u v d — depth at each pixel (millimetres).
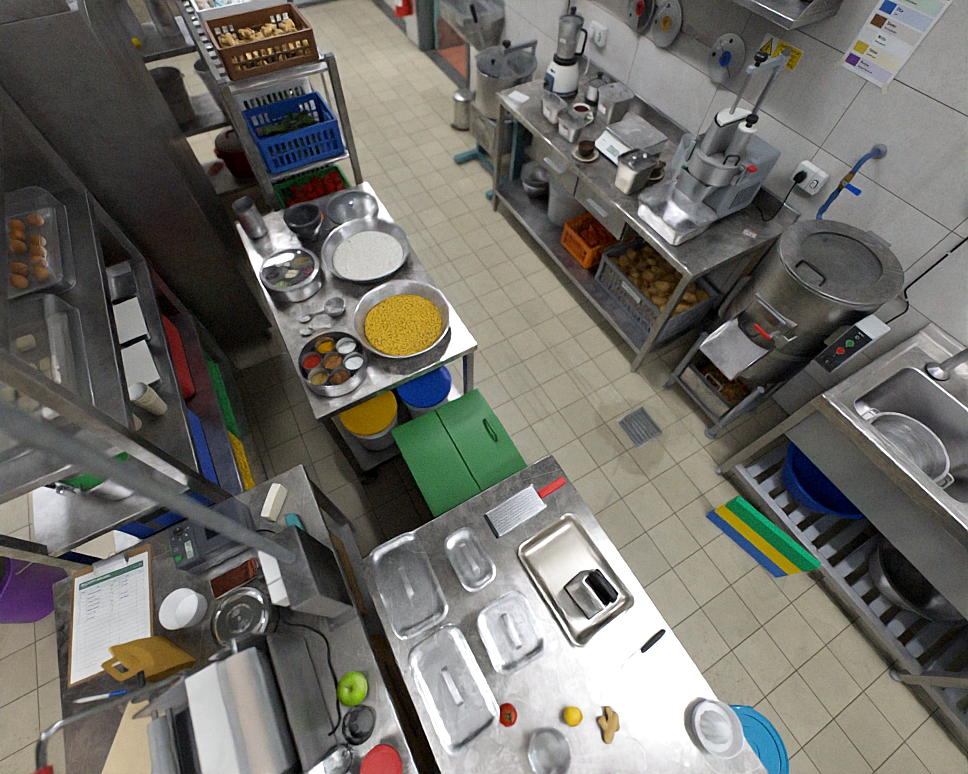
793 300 1735
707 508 2343
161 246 2062
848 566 2048
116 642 1273
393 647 1274
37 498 1423
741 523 2126
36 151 1593
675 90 2397
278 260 1977
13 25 1349
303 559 1052
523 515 1457
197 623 1301
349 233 2092
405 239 2034
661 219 2052
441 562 1390
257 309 2608
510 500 1482
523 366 2783
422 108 4247
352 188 2301
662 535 2272
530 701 1212
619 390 2699
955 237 1654
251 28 1977
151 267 1995
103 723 1183
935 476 1688
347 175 3729
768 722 1647
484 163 3751
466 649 1185
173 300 2170
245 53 1804
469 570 1286
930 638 1904
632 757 1154
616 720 1172
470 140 3990
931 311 1811
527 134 3386
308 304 1910
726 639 2041
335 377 1671
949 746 1851
